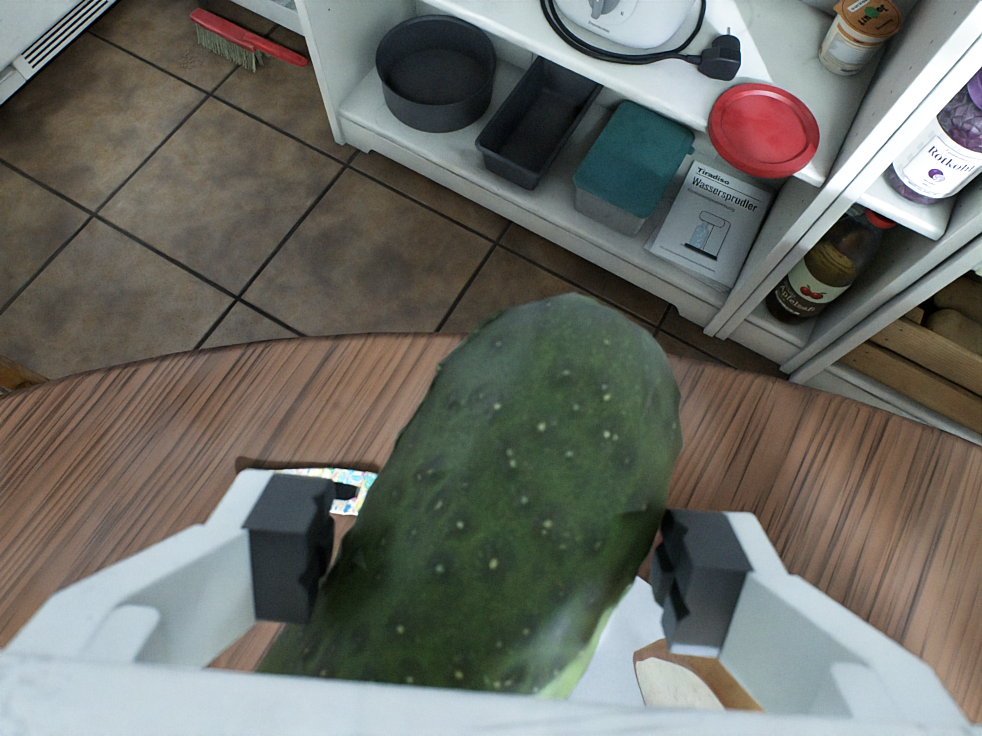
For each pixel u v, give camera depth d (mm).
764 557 97
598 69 782
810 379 1073
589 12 767
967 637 254
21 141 1203
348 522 259
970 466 279
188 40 1309
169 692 57
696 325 1132
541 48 795
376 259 1148
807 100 781
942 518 270
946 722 71
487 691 89
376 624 92
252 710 56
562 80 1153
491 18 804
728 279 1046
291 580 96
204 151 1213
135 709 55
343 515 259
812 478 274
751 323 1058
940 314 957
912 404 1001
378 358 284
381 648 91
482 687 89
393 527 101
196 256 1133
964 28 523
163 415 270
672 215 1085
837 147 758
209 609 89
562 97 1180
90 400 271
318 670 94
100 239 1137
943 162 665
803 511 269
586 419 97
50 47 1231
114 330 1077
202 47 1304
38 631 70
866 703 73
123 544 251
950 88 574
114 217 1154
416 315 1113
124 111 1239
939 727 63
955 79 565
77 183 1176
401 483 105
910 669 78
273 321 1098
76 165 1190
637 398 101
